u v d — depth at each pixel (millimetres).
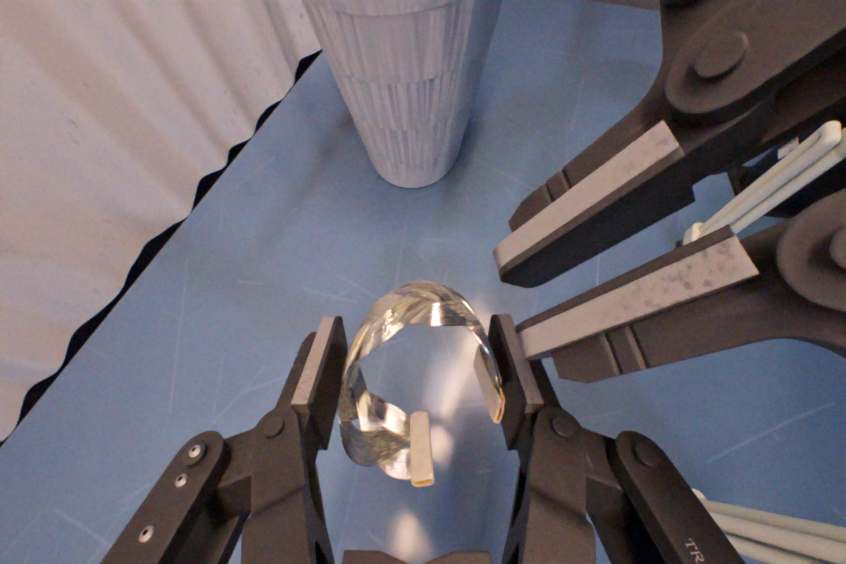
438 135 363
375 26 244
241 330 384
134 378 370
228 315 394
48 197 342
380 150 391
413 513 289
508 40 583
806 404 297
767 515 191
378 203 448
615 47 546
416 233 420
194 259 436
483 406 322
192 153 471
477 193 439
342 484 305
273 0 517
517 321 357
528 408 79
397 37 250
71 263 367
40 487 329
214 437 72
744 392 306
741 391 307
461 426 316
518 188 436
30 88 296
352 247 420
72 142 338
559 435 69
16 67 283
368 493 299
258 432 72
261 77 528
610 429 303
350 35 258
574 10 604
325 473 310
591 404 314
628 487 63
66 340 396
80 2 313
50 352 376
